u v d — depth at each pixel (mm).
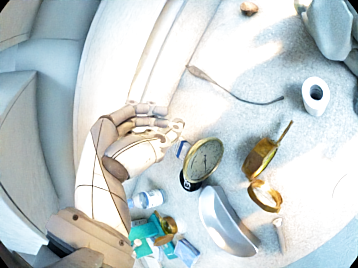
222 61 324
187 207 417
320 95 138
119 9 208
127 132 201
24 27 90
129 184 688
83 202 68
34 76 197
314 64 158
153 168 572
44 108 275
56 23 166
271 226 219
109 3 187
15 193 105
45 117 290
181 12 293
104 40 242
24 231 109
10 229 80
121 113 155
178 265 447
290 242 174
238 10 266
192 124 407
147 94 424
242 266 246
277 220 206
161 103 473
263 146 199
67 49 228
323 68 144
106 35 237
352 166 103
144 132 210
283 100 220
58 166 408
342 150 126
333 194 129
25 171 170
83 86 283
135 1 210
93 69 272
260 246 226
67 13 166
